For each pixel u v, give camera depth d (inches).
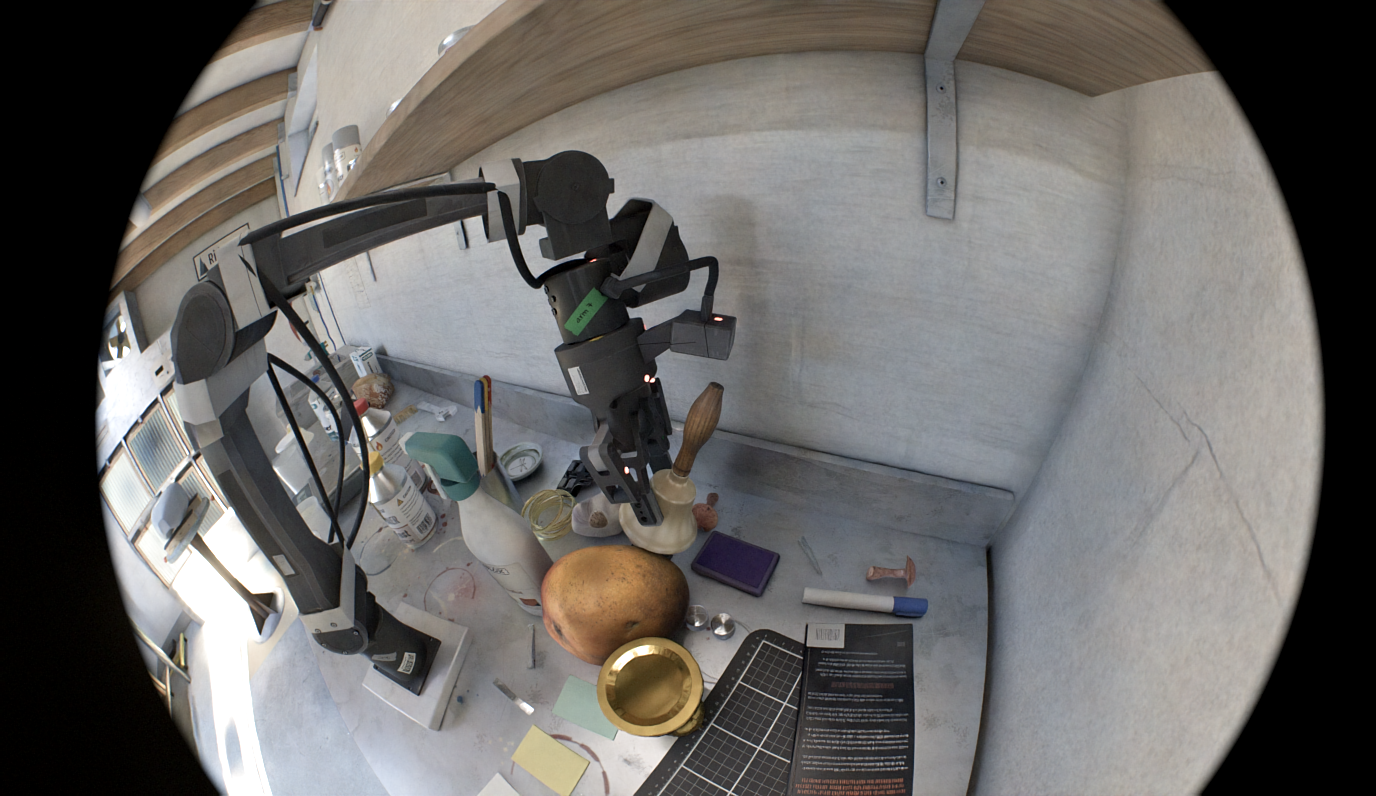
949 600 13.05
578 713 10.77
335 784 15.66
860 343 13.28
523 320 20.98
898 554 15.55
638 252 9.69
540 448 23.09
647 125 11.38
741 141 10.64
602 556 12.06
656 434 13.39
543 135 13.03
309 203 30.90
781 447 17.34
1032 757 5.02
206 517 32.27
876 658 11.01
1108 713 3.25
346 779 17.60
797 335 14.28
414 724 9.02
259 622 31.80
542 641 13.38
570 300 9.53
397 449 19.19
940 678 10.39
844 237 11.29
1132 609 4.19
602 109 11.46
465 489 10.33
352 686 9.44
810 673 11.01
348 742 23.18
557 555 17.26
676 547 13.23
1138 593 4.18
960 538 15.13
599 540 17.99
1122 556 5.33
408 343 32.42
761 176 11.18
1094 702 3.98
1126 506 5.71
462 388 28.97
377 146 7.23
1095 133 4.68
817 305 13.20
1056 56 3.08
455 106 7.15
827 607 14.02
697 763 9.21
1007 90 5.68
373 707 8.98
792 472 17.50
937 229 9.64
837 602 13.61
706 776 8.79
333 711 26.35
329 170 14.53
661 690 8.61
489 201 6.67
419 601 14.43
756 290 13.92
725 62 8.91
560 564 11.96
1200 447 3.03
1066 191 6.50
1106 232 6.29
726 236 13.09
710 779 8.68
